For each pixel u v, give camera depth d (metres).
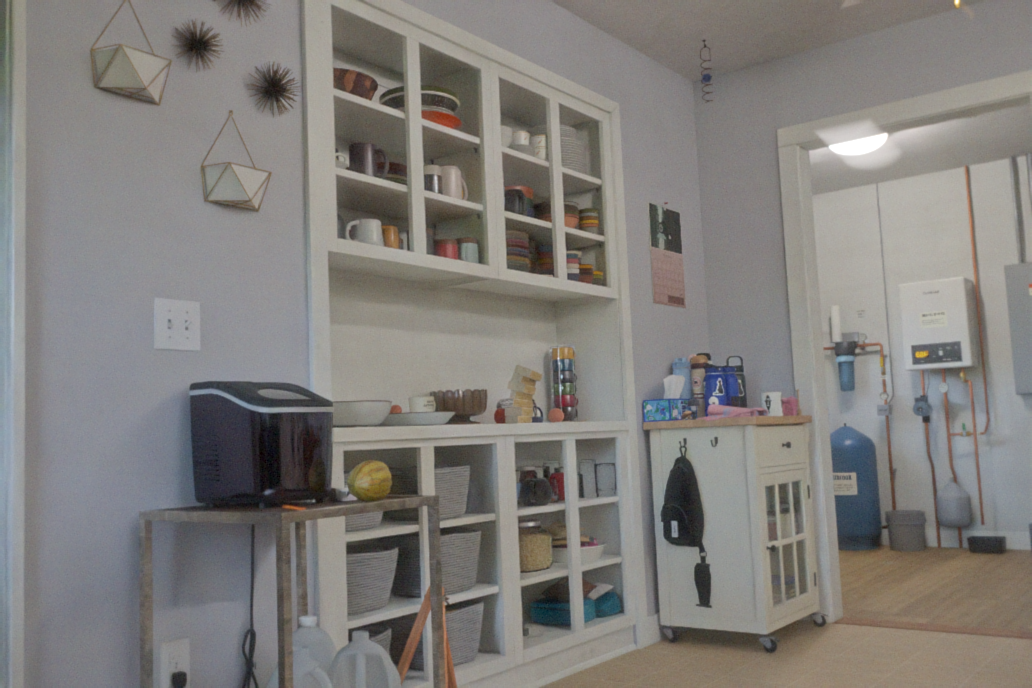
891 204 6.620
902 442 6.502
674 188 4.334
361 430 2.660
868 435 6.638
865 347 6.678
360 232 2.825
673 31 3.991
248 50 2.497
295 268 2.555
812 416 4.144
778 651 3.585
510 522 3.173
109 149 2.162
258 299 2.450
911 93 3.980
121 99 2.196
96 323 2.100
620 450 3.758
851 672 3.239
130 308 2.167
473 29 3.264
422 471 2.864
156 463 2.183
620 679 3.277
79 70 2.122
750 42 4.140
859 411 6.682
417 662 2.938
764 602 3.576
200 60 2.377
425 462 2.877
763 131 4.359
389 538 3.015
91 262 2.103
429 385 3.374
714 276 4.468
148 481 2.163
